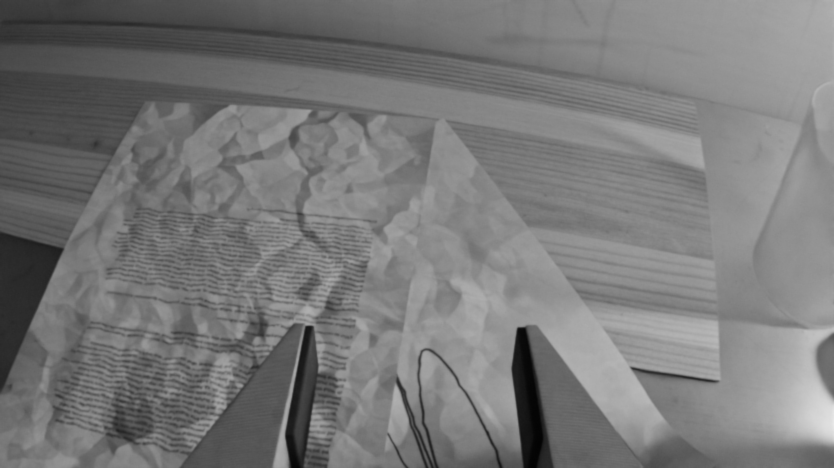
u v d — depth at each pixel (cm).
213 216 46.8
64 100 56.5
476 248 44.8
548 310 41.5
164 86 57.0
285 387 13.1
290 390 13.1
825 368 38.1
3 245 45.7
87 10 66.8
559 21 56.1
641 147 51.3
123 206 47.6
